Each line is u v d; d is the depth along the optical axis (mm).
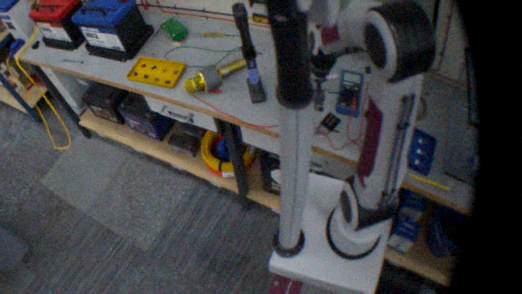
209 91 1180
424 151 647
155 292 1691
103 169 2351
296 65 324
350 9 402
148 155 2244
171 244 1815
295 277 722
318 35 590
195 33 1388
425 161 632
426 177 613
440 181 577
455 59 594
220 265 1611
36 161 2703
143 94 1377
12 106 3124
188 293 1604
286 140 428
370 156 436
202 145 1754
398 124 351
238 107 1092
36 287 2035
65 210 2295
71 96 2717
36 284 2048
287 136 419
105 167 2353
